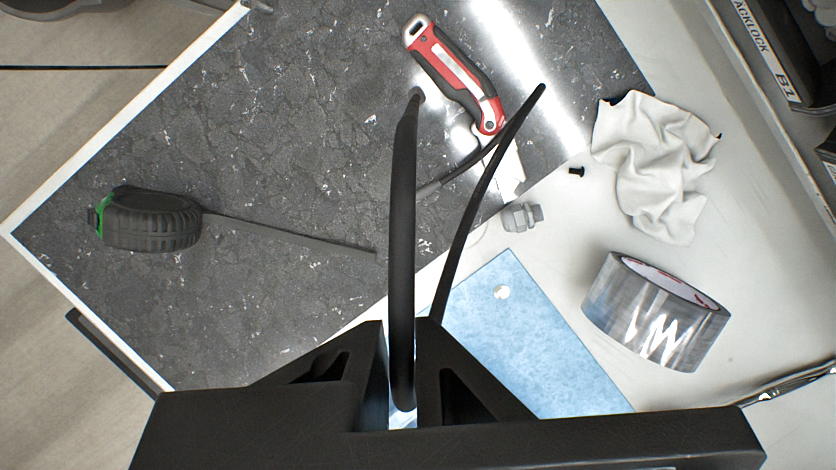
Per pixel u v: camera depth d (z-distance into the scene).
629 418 0.075
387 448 0.074
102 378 1.597
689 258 0.489
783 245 0.486
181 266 0.488
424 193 0.459
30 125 1.377
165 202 0.440
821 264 0.492
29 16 1.028
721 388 0.530
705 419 0.074
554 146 0.458
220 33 0.430
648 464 0.071
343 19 0.427
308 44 0.432
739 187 0.470
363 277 0.492
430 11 0.426
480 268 0.489
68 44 1.320
